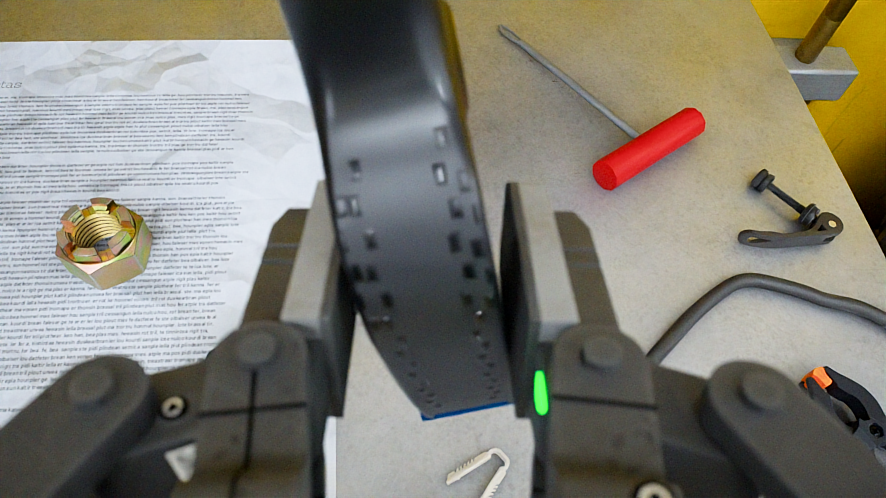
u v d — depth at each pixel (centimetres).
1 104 42.3
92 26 47.0
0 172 39.4
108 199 35.3
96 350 33.8
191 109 43.4
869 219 95.5
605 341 8.0
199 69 45.4
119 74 44.6
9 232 37.2
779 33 63.1
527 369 9.3
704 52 51.0
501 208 41.0
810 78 61.1
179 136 42.0
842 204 43.7
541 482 8.8
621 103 47.1
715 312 38.2
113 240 34.0
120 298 35.5
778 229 42.0
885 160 82.9
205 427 7.1
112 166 40.3
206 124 42.7
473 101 45.9
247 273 37.0
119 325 34.7
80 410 7.2
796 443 7.1
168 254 37.3
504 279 11.7
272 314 9.2
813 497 6.6
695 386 8.3
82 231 35.6
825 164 45.6
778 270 40.2
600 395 7.5
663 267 39.6
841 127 76.4
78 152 40.7
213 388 7.5
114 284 35.6
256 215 39.2
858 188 88.0
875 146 80.1
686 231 41.3
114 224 36.4
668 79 48.9
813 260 40.9
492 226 40.2
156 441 7.5
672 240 40.8
